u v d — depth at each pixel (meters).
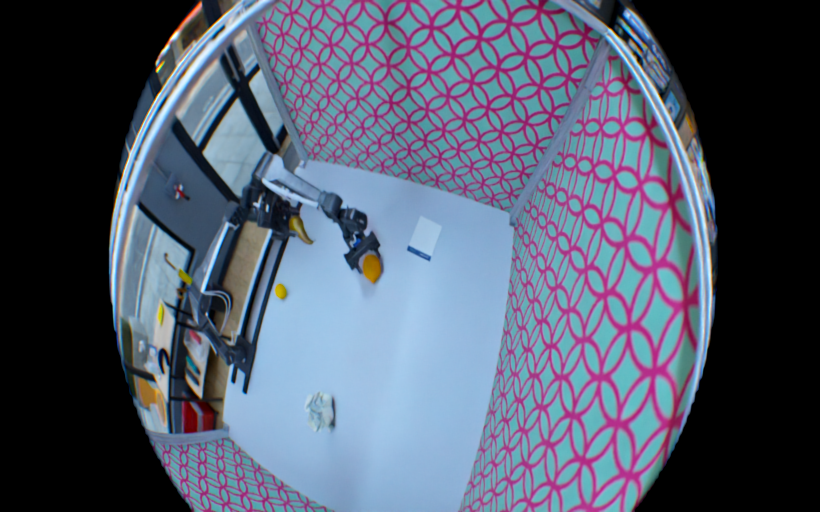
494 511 0.429
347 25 0.493
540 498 0.293
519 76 0.504
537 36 0.383
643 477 0.077
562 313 0.478
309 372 0.824
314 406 0.765
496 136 0.716
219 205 1.567
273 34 0.505
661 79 1.835
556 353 0.459
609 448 0.191
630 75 0.224
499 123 0.667
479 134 0.736
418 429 0.770
